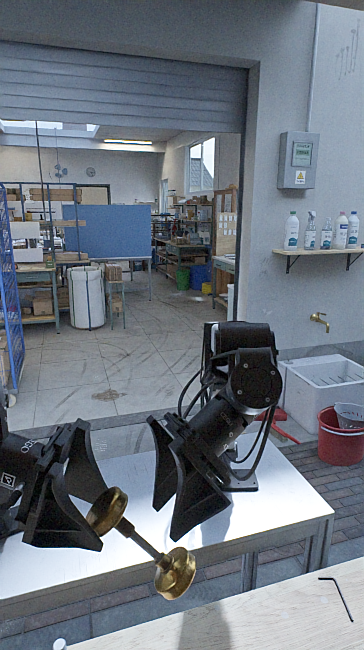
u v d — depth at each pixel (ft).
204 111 8.252
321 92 8.181
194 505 1.445
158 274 29.052
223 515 2.874
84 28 6.645
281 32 7.606
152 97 7.854
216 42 7.314
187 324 16.794
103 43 6.870
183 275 23.117
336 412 7.818
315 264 9.332
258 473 3.329
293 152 8.043
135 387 10.938
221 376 1.615
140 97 7.790
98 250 19.352
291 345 9.797
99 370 12.056
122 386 10.994
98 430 8.835
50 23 6.486
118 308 15.905
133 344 14.335
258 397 1.350
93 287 15.556
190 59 7.598
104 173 35.130
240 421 1.547
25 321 14.971
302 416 8.941
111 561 2.498
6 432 1.452
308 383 8.588
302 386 8.828
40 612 4.884
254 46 7.533
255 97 7.940
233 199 18.320
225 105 8.315
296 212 8.796
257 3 7.332
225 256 18.584
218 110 8.302
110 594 5.122
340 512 6.503
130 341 14.651
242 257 9.112
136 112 7.872
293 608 2.313
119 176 35.575
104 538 2.670
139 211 19.392
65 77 7.295
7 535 2.680
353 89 8.370
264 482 3.220
